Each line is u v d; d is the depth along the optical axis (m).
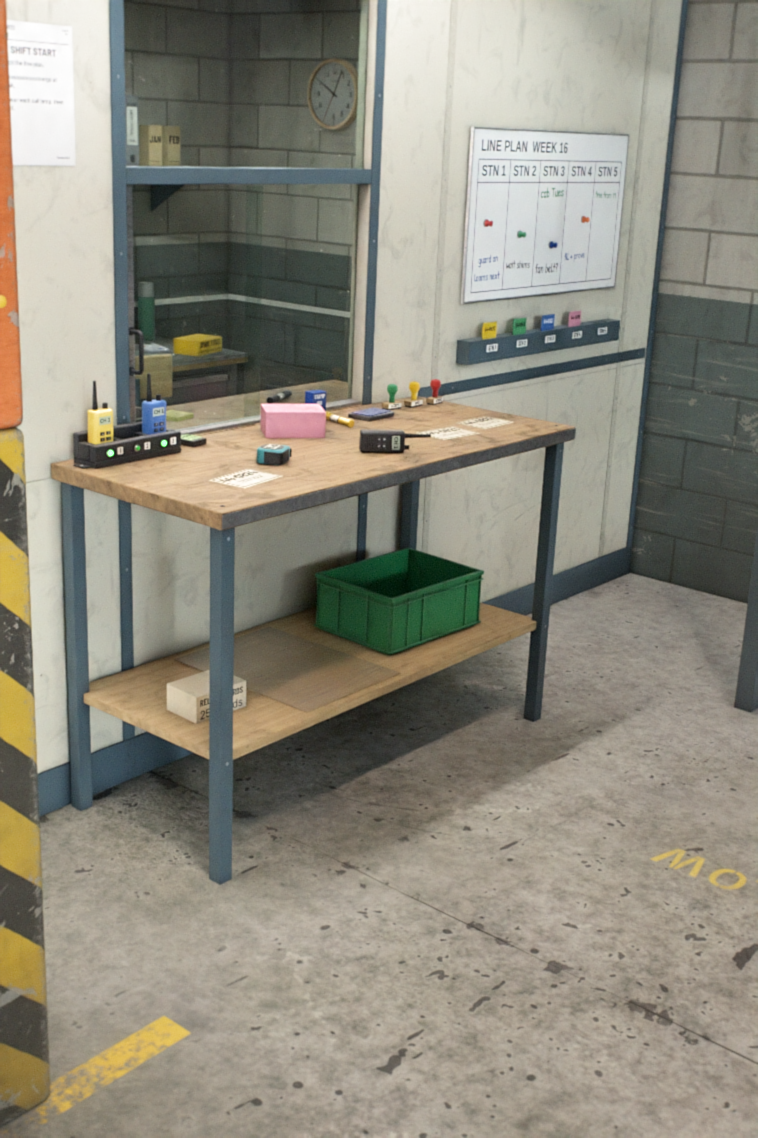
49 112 3.043
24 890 2.323
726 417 5.247
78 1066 2.583
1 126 1.951
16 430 2.099
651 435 5.474
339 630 3.896
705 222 5.132
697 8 4.976
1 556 2.125
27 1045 2.413
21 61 2.960
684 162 5.135
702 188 5.111
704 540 5.421
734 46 4.917
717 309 5.176
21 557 2.155
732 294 5.124
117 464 3.264
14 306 2.037
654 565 5.593
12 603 2.162
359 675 3.628
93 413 3.214
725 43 4.936
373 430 3.486
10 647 2.179
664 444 5.444
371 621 3.798
